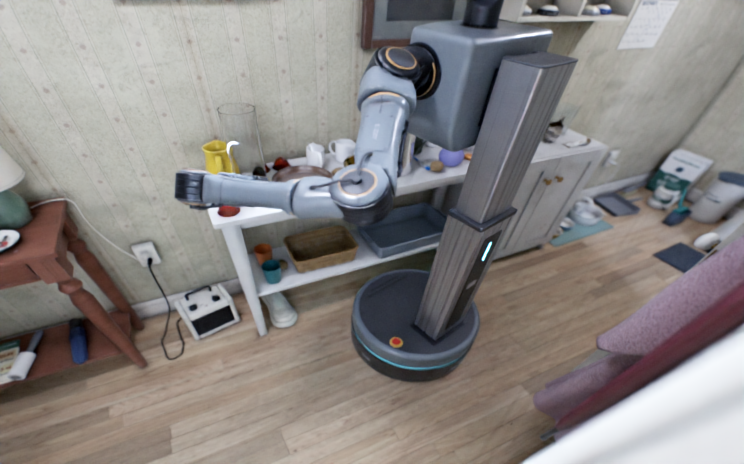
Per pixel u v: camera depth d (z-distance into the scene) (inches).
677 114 94.37
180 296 67.06
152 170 48.63
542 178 64.76
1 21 32.58
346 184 21.97
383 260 64.64
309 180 23.28
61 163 43.41
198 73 42.62
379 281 64.04
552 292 76.85
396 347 53.70
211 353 62.30
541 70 25.79
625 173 106.21
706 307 22.02
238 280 70.55
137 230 54.13
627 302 75.49
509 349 65.41
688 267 84.30
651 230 96.03
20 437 50.50
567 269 82.70
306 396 57.13
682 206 106.23
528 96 27.33
